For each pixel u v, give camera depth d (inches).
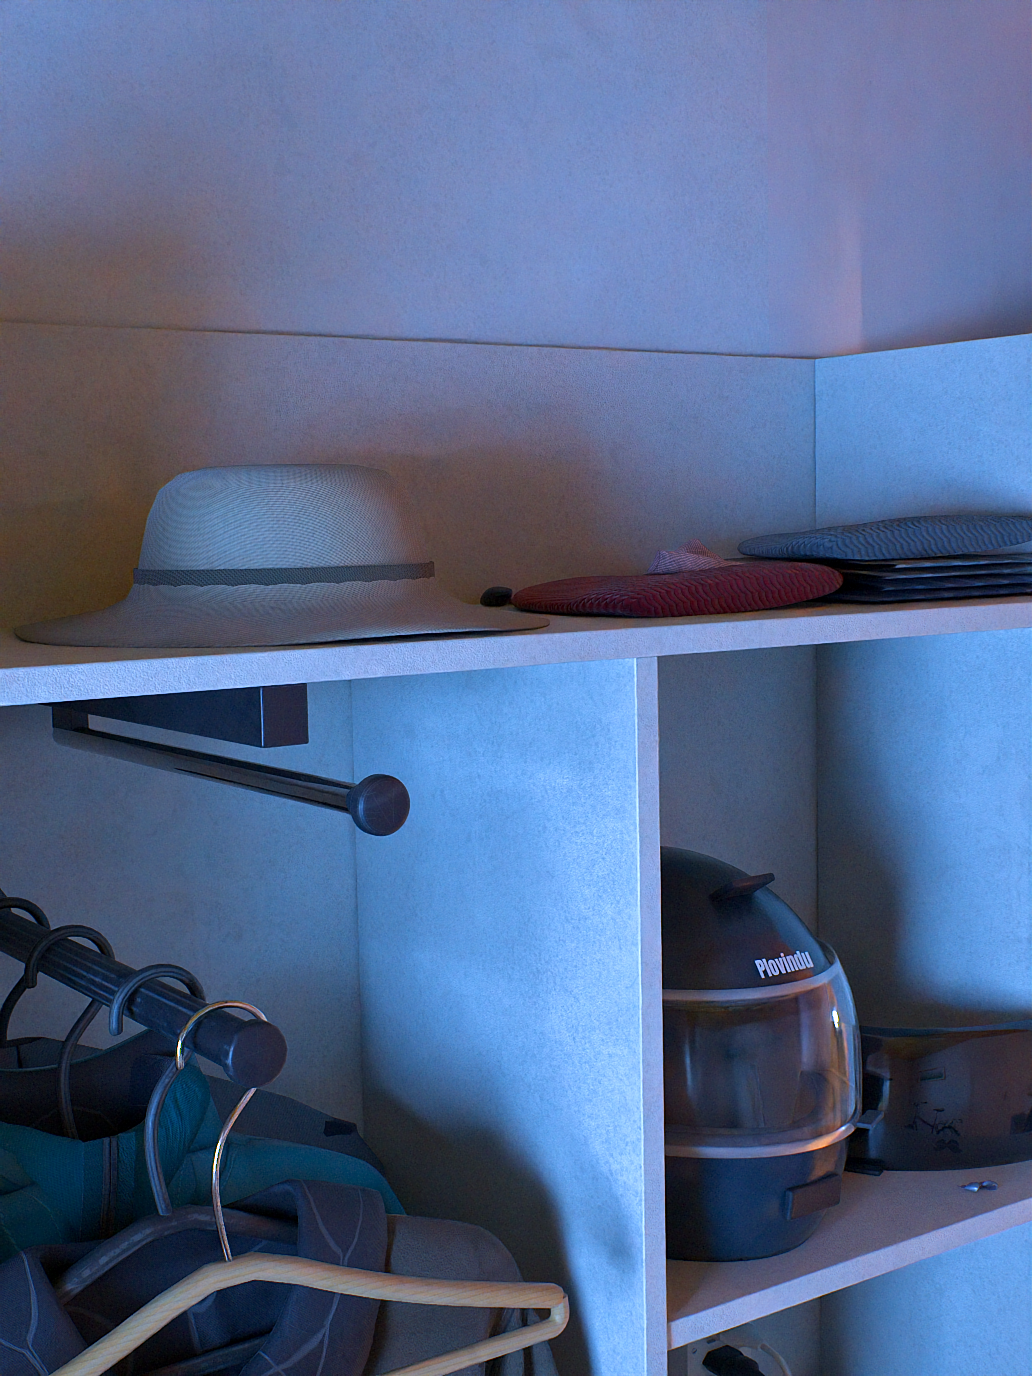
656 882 43.80
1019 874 58.18
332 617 40.38
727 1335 61.32
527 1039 47.77
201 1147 43.99
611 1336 45.63
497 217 56.67
